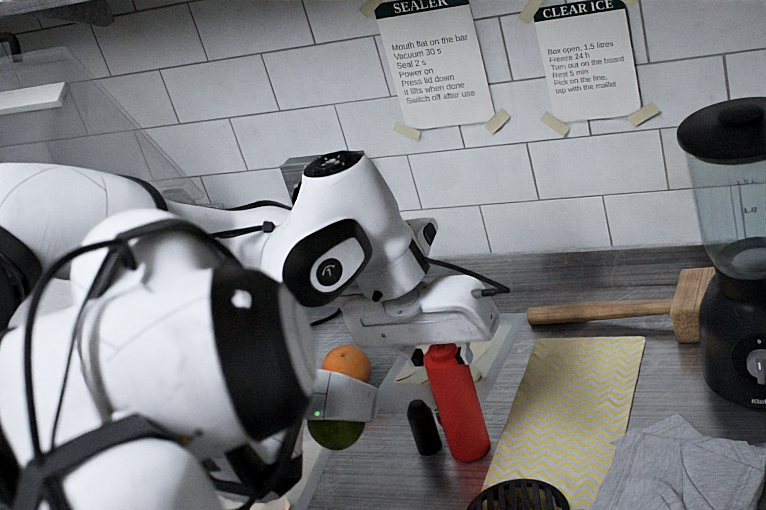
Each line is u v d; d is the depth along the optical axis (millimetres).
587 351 1505
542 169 1614
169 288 600
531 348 1556
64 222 941
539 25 1486
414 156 1679
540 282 1684
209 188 1858
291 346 584
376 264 1181
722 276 1272
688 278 1505
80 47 1788
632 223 1611
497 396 1475
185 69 1739
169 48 1727
